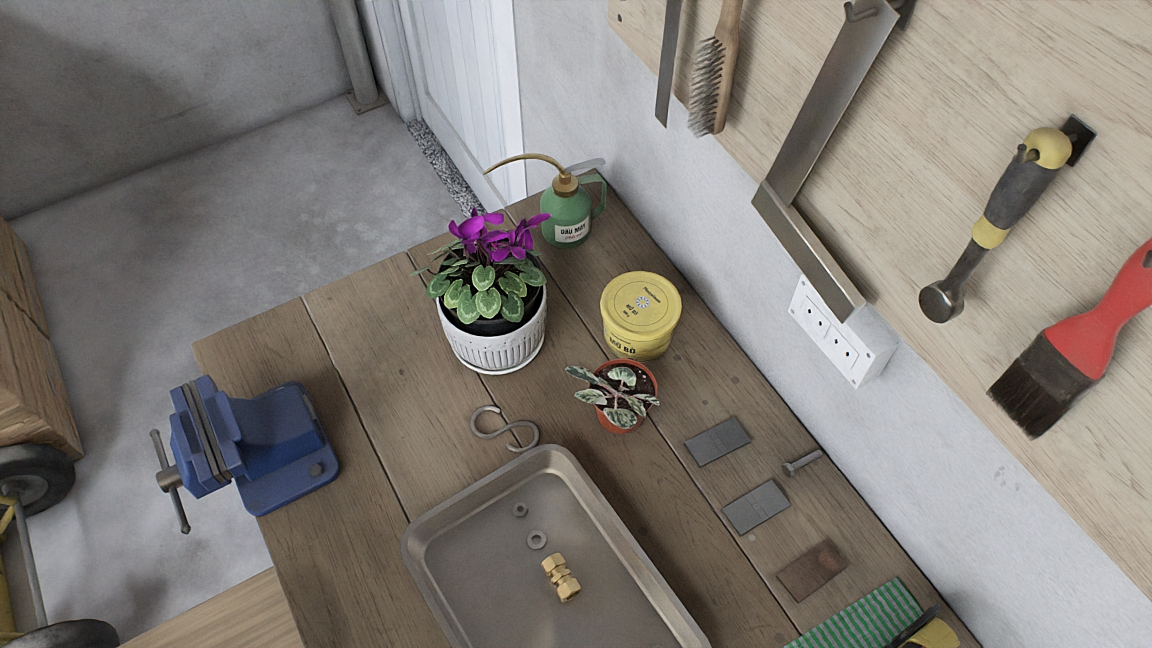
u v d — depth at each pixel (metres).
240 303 2.330
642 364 1.201
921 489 0.958
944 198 0.705
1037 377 0.636
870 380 0.928
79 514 2.008
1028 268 0.657
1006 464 0.810
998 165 0.640
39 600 1.766
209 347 1.240
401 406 1.176
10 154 2.369
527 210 1.365
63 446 2.013
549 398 1.176
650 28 1.017
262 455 1.068
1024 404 0.661
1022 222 0.643
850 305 0.825
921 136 0.698
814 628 0.997
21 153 2.383
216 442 1.016
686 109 1.064
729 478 1.104
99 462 2.080
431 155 2.615
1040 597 0.850
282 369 1.215
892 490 1.015
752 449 1.125
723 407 1.160
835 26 0.733
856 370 0.910
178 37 2.358
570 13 1.247
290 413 1.094
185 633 1.188
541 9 1.336
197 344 1.243
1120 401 0.633
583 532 1.068
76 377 2.216
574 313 1.253
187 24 2.343
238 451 1.011
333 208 2.509
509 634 1.003
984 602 0.943
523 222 1.039
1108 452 0.664
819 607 1.011
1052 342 0.612
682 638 0.990
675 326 1.235
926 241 0.746
